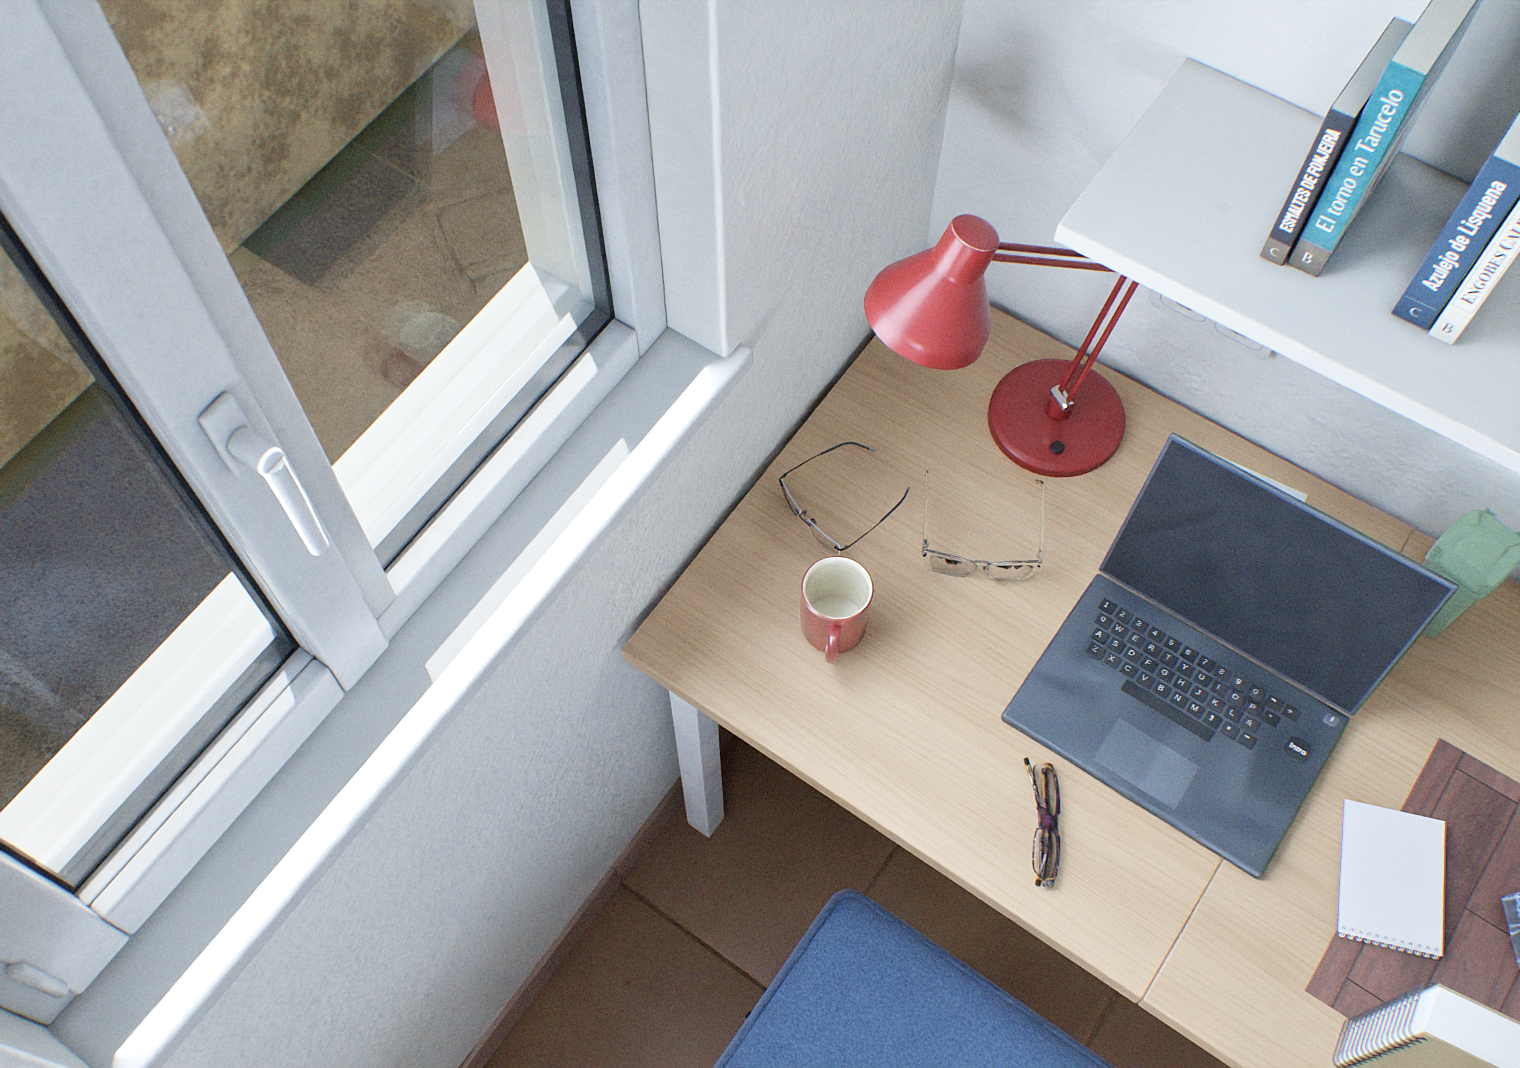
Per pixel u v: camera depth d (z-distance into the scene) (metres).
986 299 1.429
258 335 0.973
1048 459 1.750
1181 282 1.292
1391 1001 1.355
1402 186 1.331
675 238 1.387
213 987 1.235
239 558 1.117
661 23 1.154
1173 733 1.588
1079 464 1.747
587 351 1.458
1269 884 1.523
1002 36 1.543
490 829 1.670
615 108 1.204
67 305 0.835
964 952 2.235
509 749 1.582
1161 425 1.787
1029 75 1.561
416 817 1.461
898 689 1.642
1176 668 1.623
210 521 1.061
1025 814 1.569
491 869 1.750
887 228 1.722
